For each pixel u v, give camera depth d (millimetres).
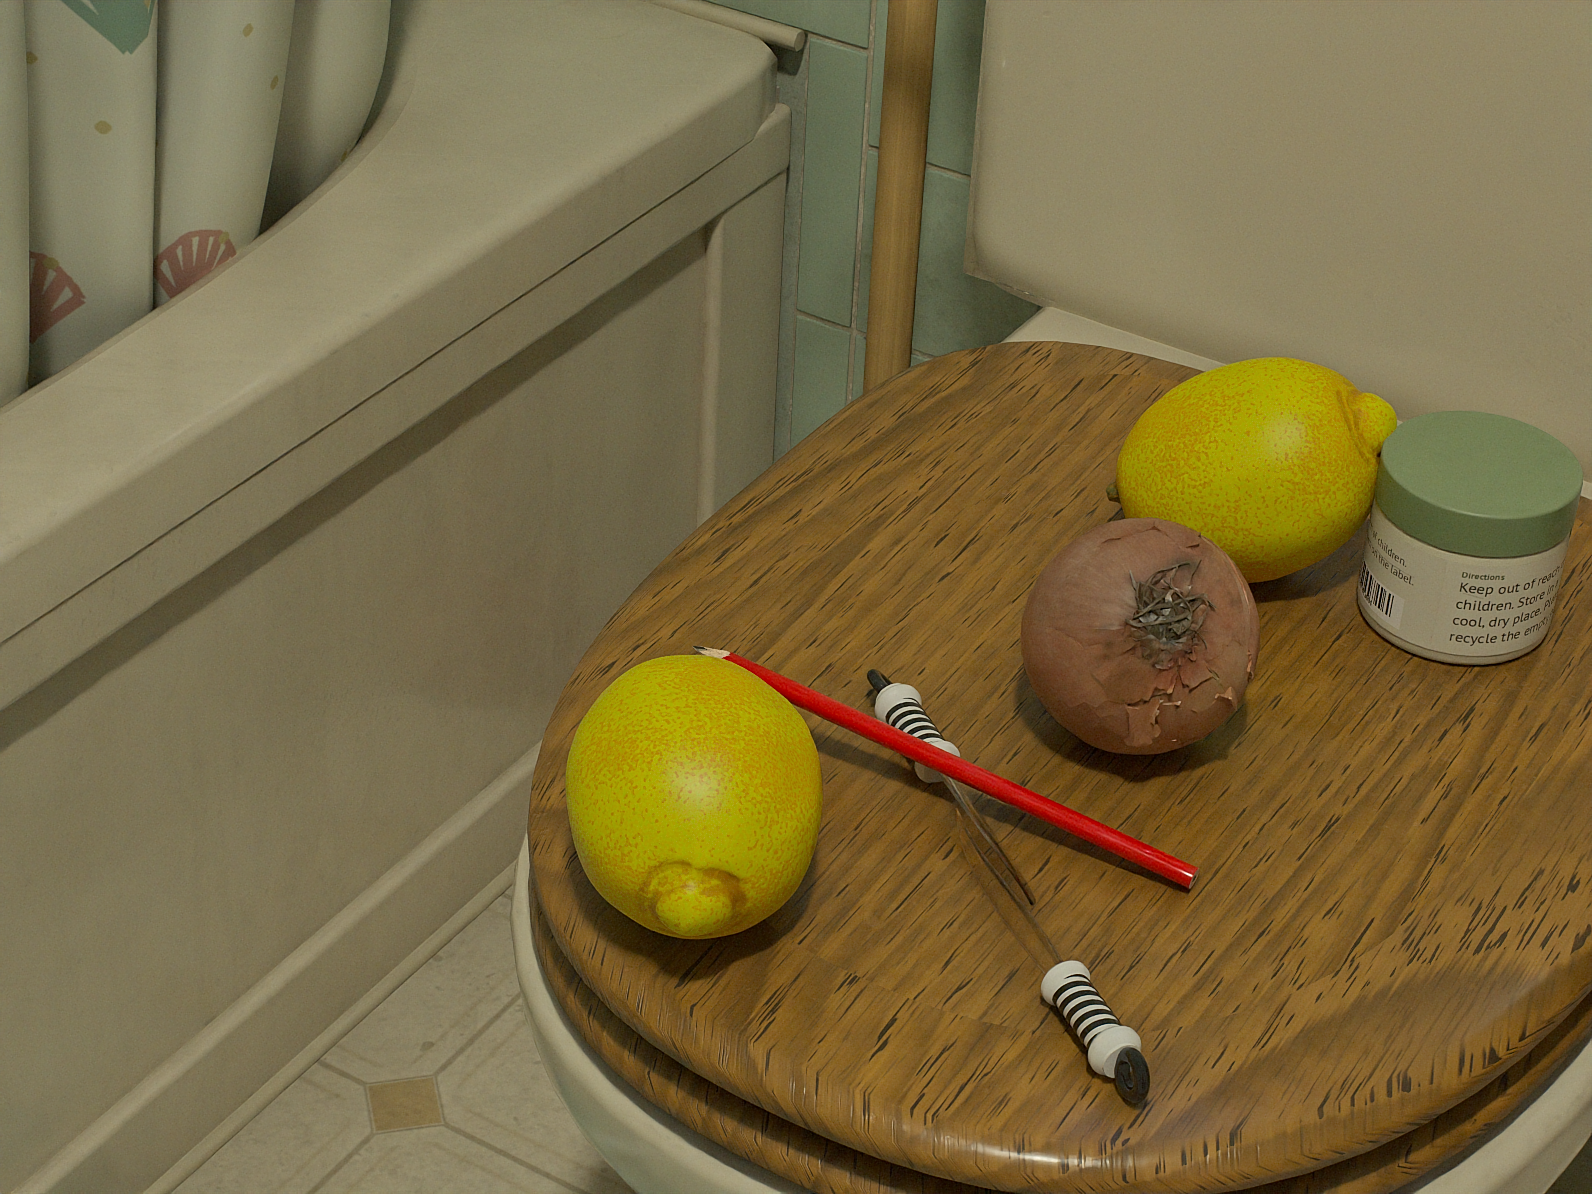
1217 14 1185
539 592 1541
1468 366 1203
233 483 1259
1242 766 964
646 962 879
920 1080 843
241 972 1415
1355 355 1229
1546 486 992
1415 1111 849
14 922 1249
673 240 1516
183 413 1230
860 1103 837
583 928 894
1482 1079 865
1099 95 1234
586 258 1448
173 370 1258
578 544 1559
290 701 1374
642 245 1491
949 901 905
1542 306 1172
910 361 1505
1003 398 1145
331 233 1363
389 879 1495
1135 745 936
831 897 904
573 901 902
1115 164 1246
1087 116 1242
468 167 1423
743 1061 851
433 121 1462
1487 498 985
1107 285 1278
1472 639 1004
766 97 1557
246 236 1349
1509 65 1130
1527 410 1198
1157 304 1269
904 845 925
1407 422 1022
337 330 1294
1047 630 936
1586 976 897
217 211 1319
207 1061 1396
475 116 1469
